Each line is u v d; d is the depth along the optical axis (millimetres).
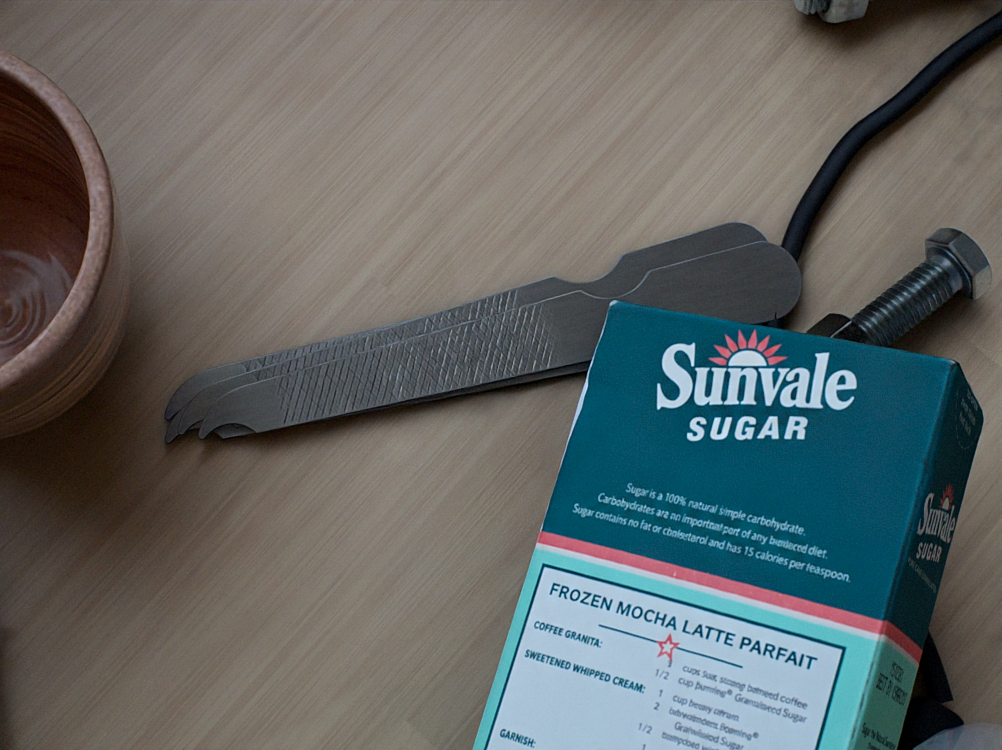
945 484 362
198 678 410
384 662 414
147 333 428
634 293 431
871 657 342
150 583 415
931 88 451
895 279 443
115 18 447
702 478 373
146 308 430
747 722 348
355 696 411
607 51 453
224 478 421
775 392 372
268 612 415
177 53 445
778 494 364
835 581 351
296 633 414
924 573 361
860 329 419
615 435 388
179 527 418
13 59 354
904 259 444
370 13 451
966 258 425
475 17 453
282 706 410
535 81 449
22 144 394
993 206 449
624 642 366
